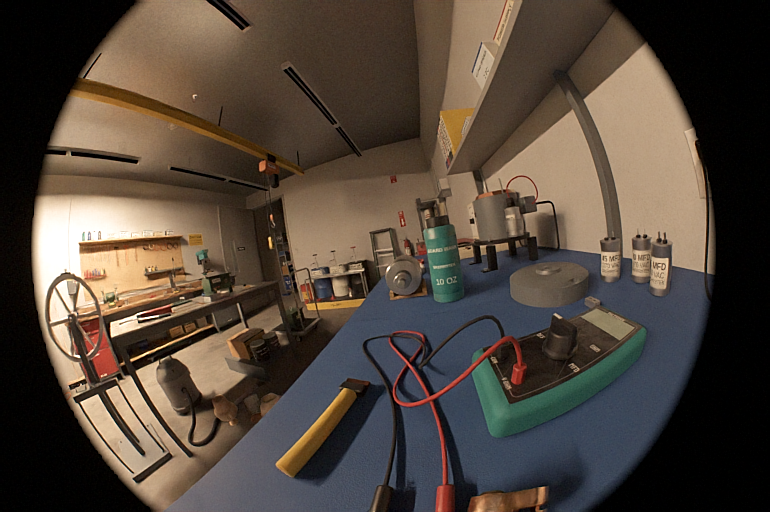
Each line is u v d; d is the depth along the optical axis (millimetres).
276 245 5695
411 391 151
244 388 1197
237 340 1500
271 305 4373
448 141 947
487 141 702
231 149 2356
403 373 182
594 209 292
